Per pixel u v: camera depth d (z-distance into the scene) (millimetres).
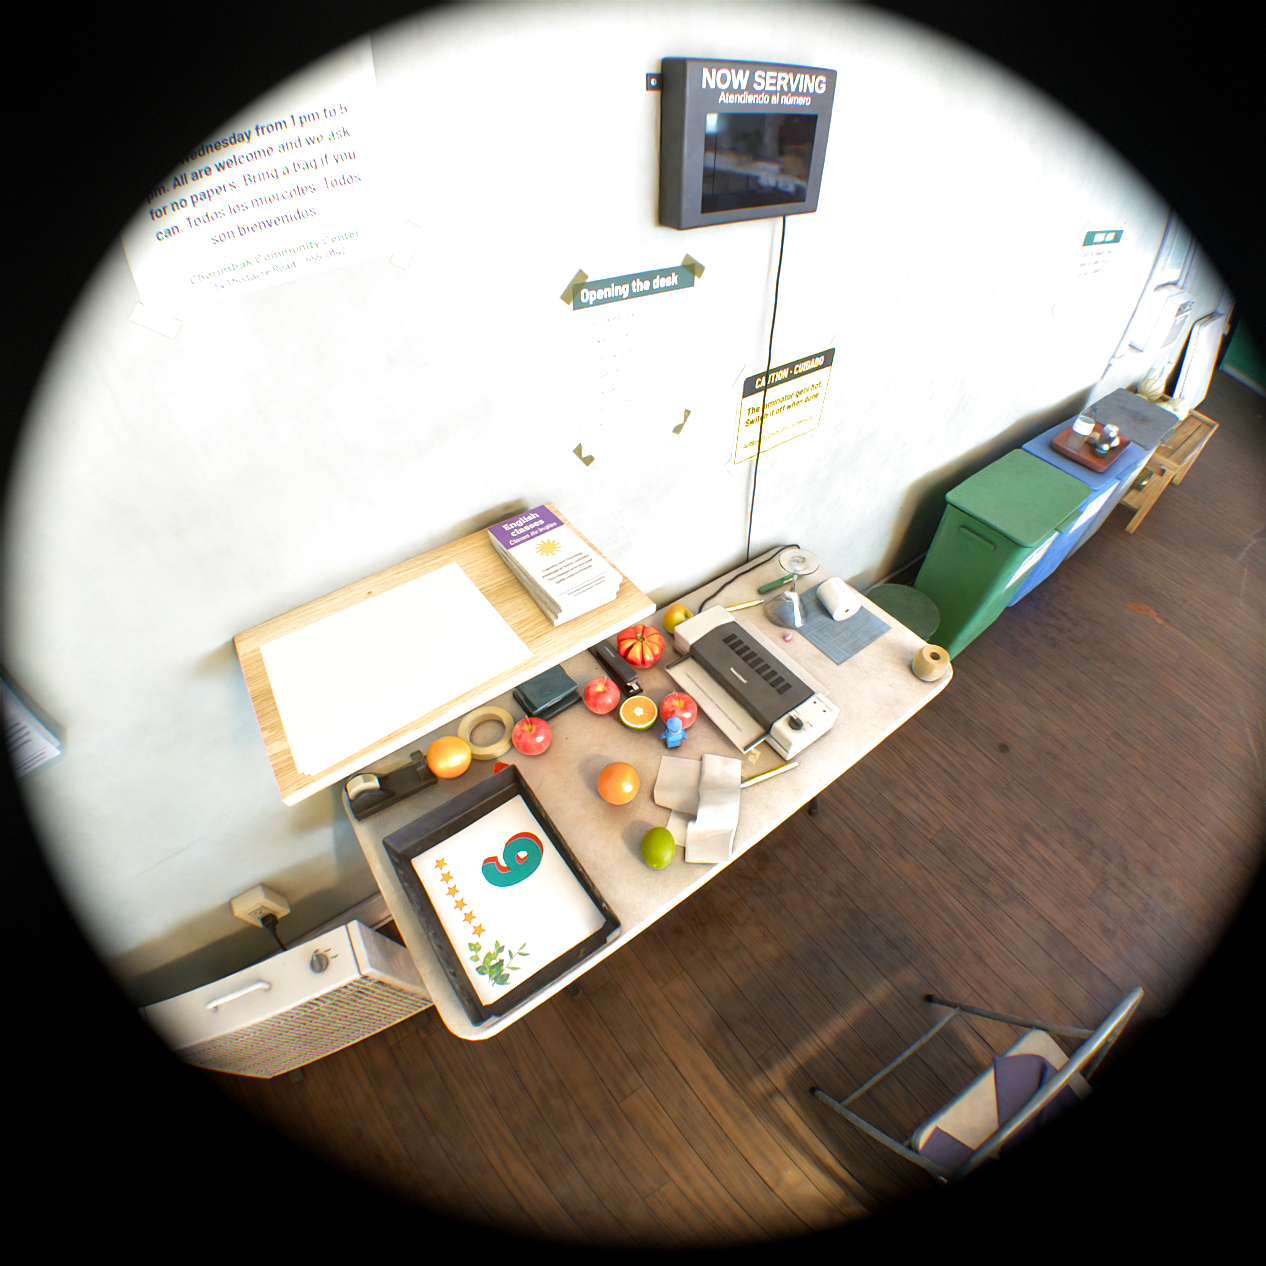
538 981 836
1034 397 2076
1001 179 1121
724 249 848
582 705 1182
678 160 670
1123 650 2235
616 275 773
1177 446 2616
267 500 678
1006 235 1273
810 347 1118
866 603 1389
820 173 796
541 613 797
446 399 744
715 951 1507
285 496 690
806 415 1255
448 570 853
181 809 879
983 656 2210
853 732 1147
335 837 1190
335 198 520
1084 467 1918
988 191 1123
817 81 684
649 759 1101
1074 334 1943
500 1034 1356
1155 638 2281
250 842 1034
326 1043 1200
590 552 831
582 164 644
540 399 831
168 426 556
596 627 781
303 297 564
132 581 626
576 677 1229
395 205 558
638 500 1101
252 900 1099
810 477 1437
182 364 529
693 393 1009
